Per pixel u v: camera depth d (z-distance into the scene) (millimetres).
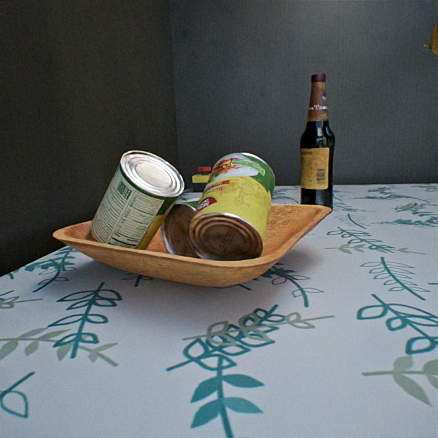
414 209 776
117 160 917
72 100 723
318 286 393
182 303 366
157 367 262
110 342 298
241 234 351
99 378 252
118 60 924
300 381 240
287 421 207
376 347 275
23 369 266
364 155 1310
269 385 238
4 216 547
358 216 731
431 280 397
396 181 1307
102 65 842
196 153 1426
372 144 1298
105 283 428
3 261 545
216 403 223
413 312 327
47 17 647
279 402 222
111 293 398
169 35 1335
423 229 610
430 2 1180
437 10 1180
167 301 372
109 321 334
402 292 369
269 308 347
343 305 346
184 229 433
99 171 828
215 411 217
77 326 327
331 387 233
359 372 247
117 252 359
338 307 343
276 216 533
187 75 1374
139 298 382
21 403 231
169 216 442
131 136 1002
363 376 243
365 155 1309
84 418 215
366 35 1233
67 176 706
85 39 771
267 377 246
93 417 216
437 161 1268
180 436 199
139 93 1058
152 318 337
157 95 1208
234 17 1302
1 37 542
